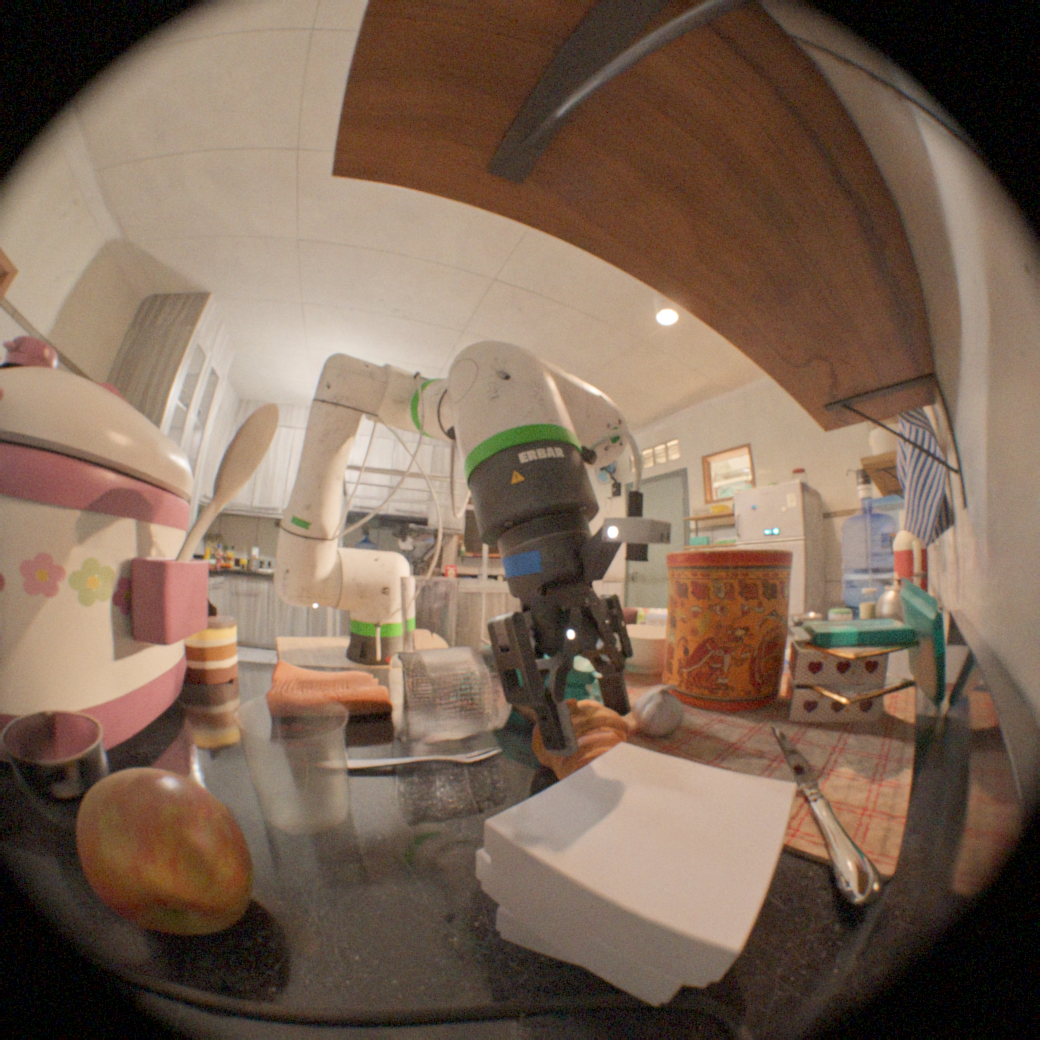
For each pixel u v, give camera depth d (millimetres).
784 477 2354
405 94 77
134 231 780
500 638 211
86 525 112
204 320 1581
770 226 128
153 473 176
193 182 706
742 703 289
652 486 3837
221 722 219
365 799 173
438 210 1279
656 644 448
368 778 198
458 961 64
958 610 181
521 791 200
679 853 66
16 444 65
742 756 204
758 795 84
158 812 52
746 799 84
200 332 1585
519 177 133
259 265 1439
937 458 187
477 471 268
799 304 185
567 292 1894
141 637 148
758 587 303
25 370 64
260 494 3231
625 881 59
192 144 501
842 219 94
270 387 3012
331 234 1344
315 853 113
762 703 286
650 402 3290
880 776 110
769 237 137
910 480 311
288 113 569
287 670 355
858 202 76
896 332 157
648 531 197
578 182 135
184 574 187
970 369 73
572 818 92
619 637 281
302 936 59
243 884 59
